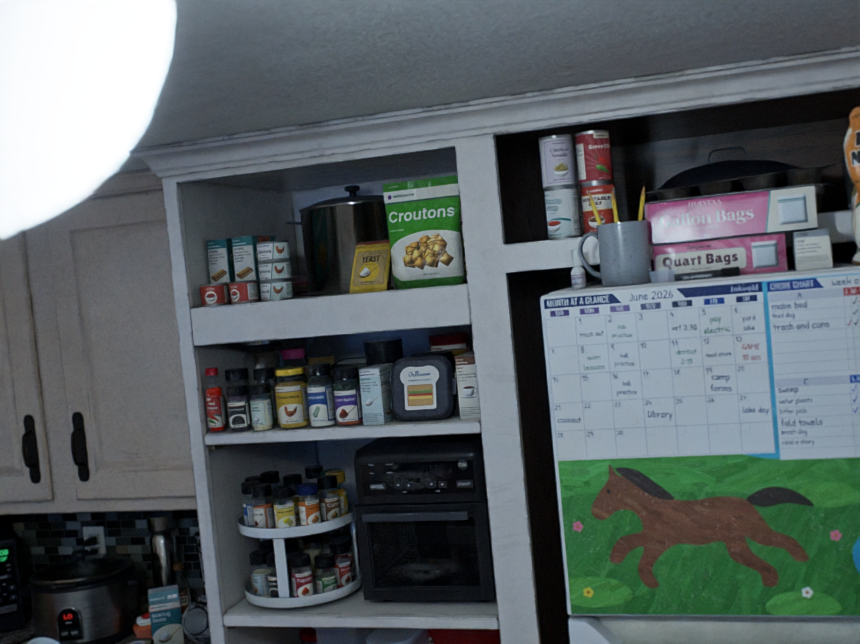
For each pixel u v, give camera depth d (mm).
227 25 1270
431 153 2237
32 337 2748
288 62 1514
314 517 2282
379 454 2234
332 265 2402
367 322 2147
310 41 1395
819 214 1881
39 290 2746
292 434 2215
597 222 1867
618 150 2581
